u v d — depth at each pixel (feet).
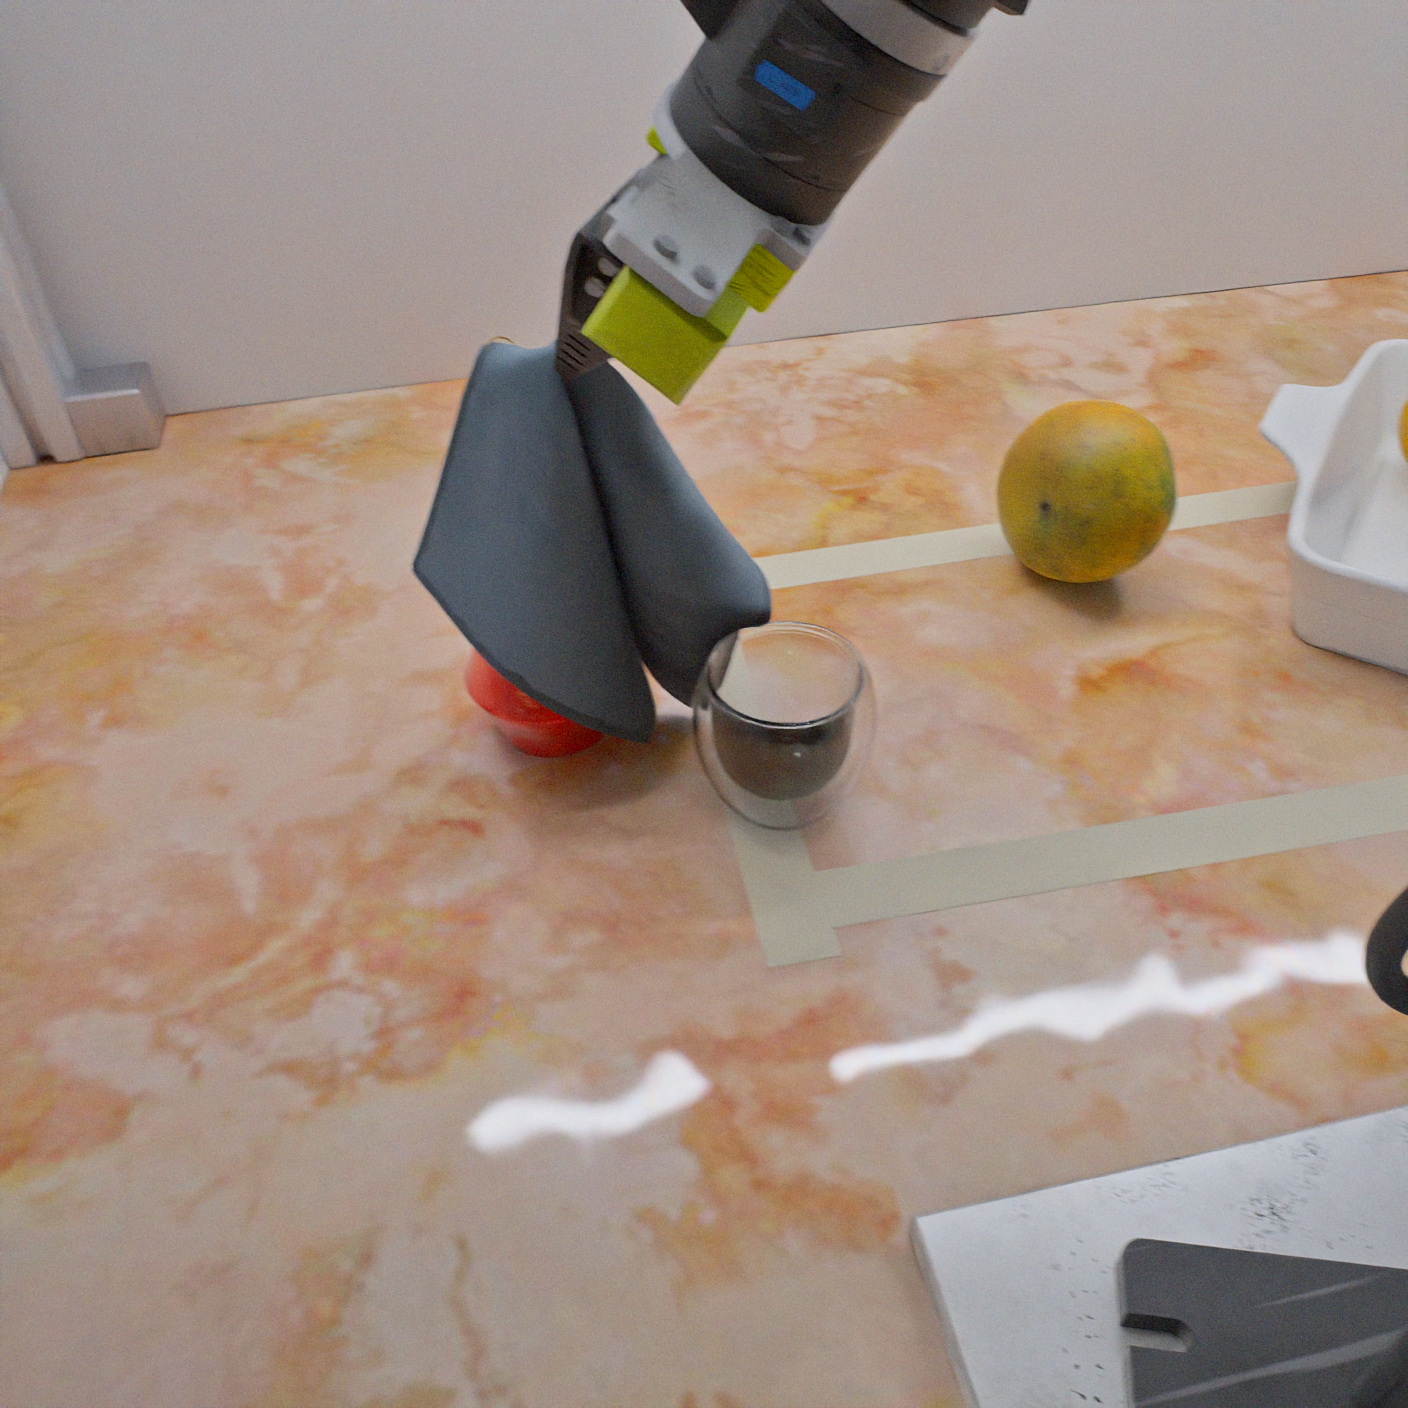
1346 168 2.439
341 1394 1.032
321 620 1.820
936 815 1.502
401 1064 1.267
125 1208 1.158
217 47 1.912
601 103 2.085
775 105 0.946
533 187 2.155
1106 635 1.746
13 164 1.961
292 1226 1.142
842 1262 1.105
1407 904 0.510
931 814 1.503
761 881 1.432
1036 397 2.254
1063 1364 1.000
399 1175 1.177
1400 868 1.420
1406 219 2.544
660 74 2.072
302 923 1.405
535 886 1.437
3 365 2.071
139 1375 1.046
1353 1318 0.990
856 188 2.272
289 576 1.904
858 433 2.175
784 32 0.911
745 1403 1.020
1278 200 2.457
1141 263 2.492
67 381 2.165
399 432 2.222
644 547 1.375
